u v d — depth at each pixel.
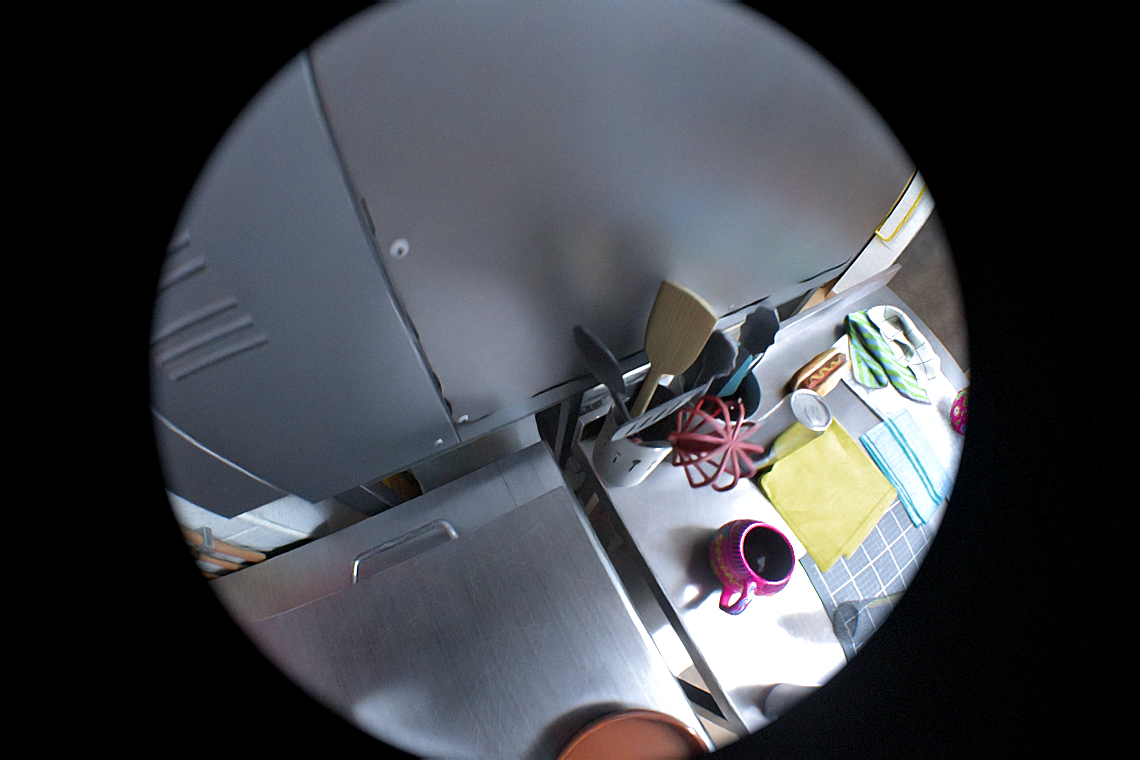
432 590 0.374
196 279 0.151
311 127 0.133
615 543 1.079
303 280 0.186
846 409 0.635
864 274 1.747
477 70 0.146
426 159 0.168
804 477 0.553
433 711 0.309
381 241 0.190
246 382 0.215
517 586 0.383
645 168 0.237
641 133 0.213
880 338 0.715
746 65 0.201
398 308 0.243
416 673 0.328
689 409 0.284
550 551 0.405
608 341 0.412
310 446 0.302
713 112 0.223
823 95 0.249
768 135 0.263
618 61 0.170
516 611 0.369
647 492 0.533
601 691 0.330
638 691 0.331
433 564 0.389
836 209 0.428
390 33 0.118
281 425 0.263
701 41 0.177
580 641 0.356
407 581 0.377
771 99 0.233
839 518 0.516
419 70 0.135
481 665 0.338
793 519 0.517
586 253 0.278
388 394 0.300
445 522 0.442
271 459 0.288
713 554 0.442
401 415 0.334
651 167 0.239
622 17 0.151
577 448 0.584
